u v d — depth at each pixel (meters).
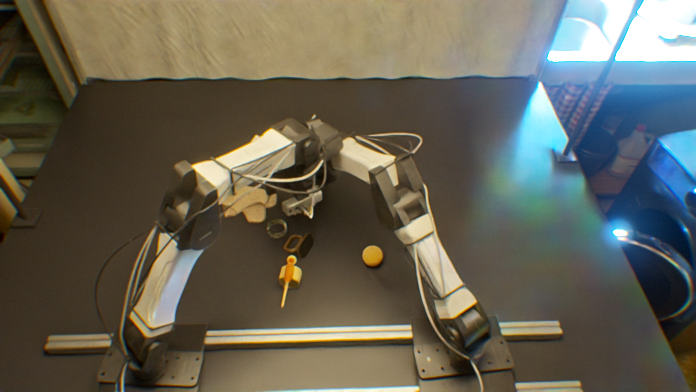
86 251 1.257
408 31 1.638
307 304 1.173
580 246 1.302
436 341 1.081
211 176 0.824
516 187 1.435
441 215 1.360
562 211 1.380
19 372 1.053
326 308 1.168
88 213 1.337
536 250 1.291
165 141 1.528
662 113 2.475
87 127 1.561
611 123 2.617
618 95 2.763
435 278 0.960
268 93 1.695
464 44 1.679
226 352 1.092
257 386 1.045
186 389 1.001
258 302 1.174
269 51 1.672
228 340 1.078
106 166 1.452
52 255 1.247
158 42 1.635
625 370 1.086
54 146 1.502
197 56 1.680
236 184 0.866
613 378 1.073
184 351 1.043
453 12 1.587
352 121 1.609
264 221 1.333
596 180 2.579
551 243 1.307
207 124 1.583
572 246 1.302
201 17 1.569
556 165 1.498
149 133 1.550
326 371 1.069
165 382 1.000
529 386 1.027
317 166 1.015
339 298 1.186
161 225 0.861
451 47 1.679
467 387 1.017
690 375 2.023
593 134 2.582
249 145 0.897
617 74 1.916
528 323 1.121
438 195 1.408
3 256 1.241
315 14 1.572
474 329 0.952
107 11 1.538
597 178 2.589
